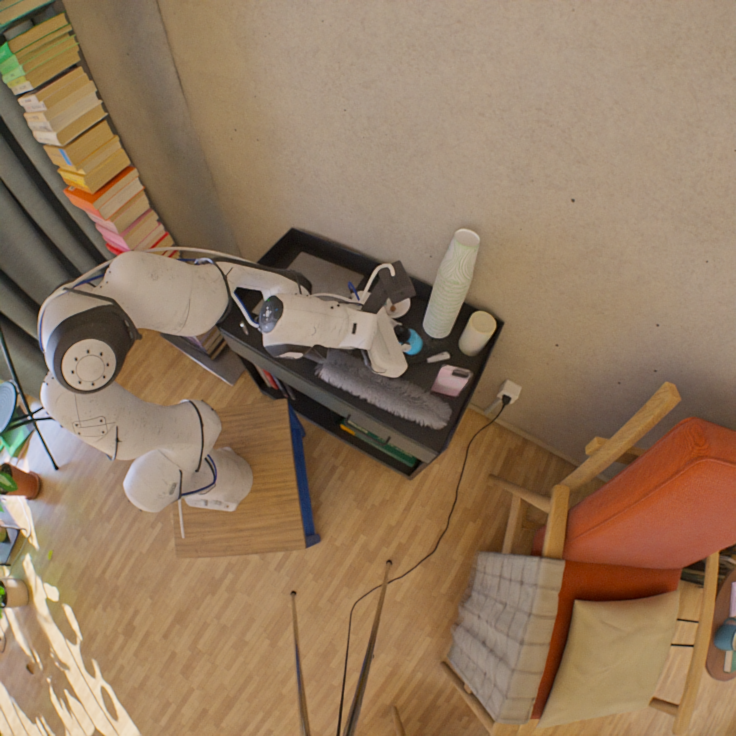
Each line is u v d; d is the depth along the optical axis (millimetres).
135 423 465
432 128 544
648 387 741
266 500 888
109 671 848
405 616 1053
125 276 361
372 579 1113
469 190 622
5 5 172
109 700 781
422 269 897
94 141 543
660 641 533
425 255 848
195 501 867
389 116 562
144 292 382
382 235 867
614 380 805
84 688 781
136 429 466
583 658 557
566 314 739
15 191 717
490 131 493
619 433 606
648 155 362
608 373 800
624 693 507
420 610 1063
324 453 1311
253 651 973
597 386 865
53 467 1181
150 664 897
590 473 679
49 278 1022
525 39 326
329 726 849
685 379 638
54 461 1178
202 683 891
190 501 866
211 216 1215
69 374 301
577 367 857
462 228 714
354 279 1000
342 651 991
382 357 650
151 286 387
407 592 1093
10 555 990
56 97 391
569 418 1070
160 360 1465
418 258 870
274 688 911
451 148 562
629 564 696
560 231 580
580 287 655
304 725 307
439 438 808
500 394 1110
